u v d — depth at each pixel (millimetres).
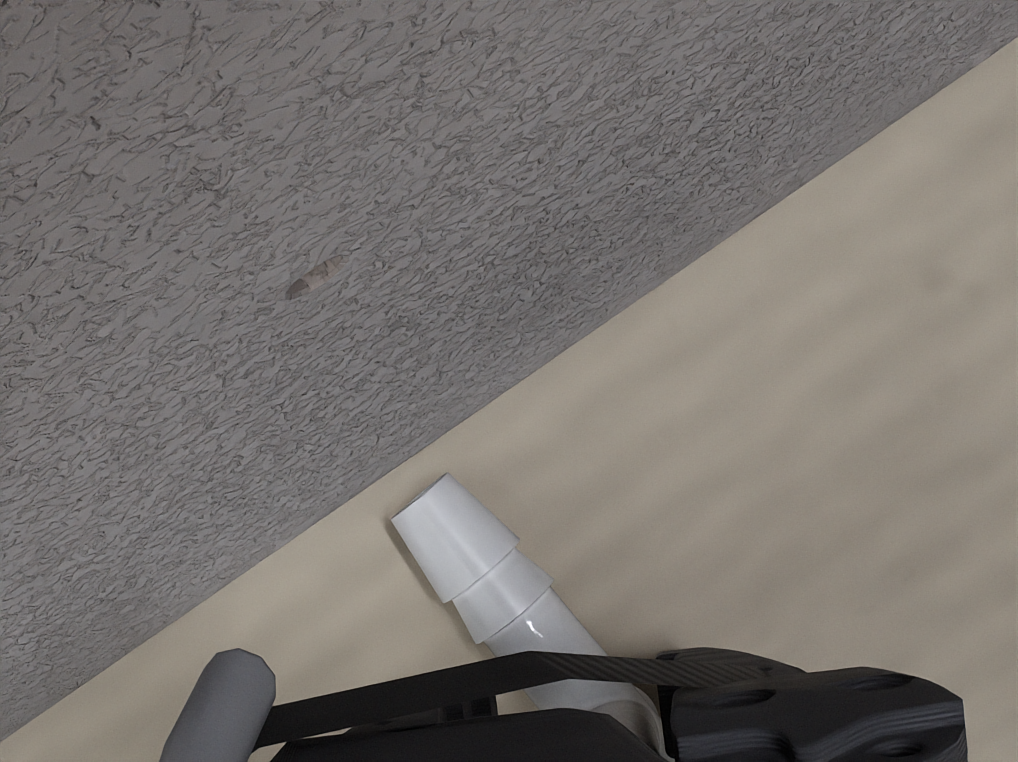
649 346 232
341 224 132
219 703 139
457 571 223
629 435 233
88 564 177
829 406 232
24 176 93
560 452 233
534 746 139
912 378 231
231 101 101
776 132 192
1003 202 230
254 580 234
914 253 231
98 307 117
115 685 236
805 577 233
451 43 113
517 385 233
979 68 229
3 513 144
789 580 233
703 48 148
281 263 131
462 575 223
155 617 223
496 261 169
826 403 232
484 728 144
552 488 233
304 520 226
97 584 187
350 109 113
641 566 233
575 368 232
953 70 221
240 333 140
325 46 102
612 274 206
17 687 210
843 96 196
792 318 231
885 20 177
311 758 142
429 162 131
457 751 140
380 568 234
